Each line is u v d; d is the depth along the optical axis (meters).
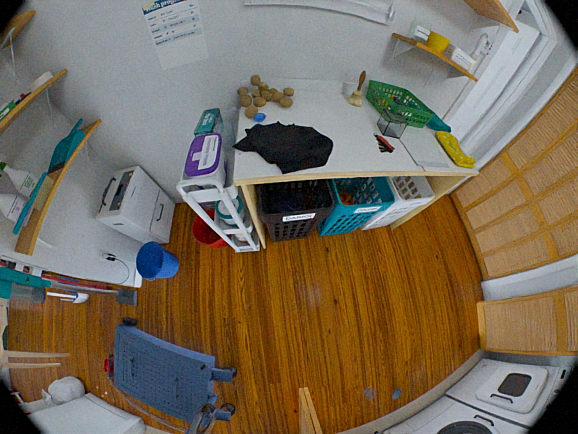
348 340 0.890
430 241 1.246
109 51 0.276
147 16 0.240
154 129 0.690
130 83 0.436
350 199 1.154
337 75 0.598
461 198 1.347
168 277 1.021
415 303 0.986
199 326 0.902
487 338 0.603
